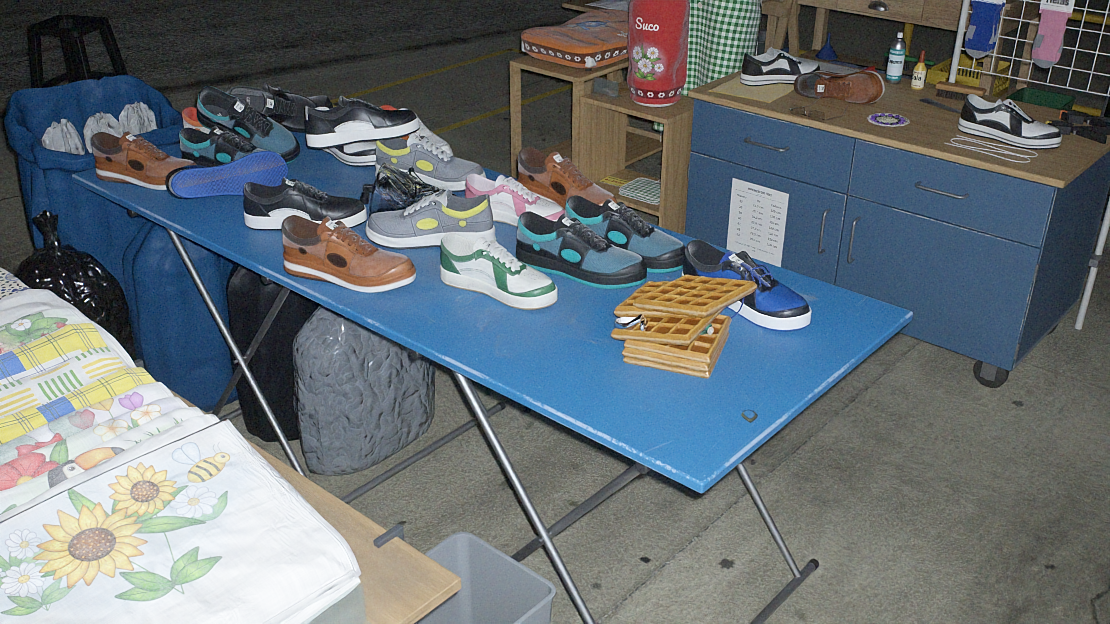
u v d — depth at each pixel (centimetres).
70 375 172.5
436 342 207.5
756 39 386.9
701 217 371.1
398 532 161.2
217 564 143.3
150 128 314.6
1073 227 317.5
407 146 279.7
